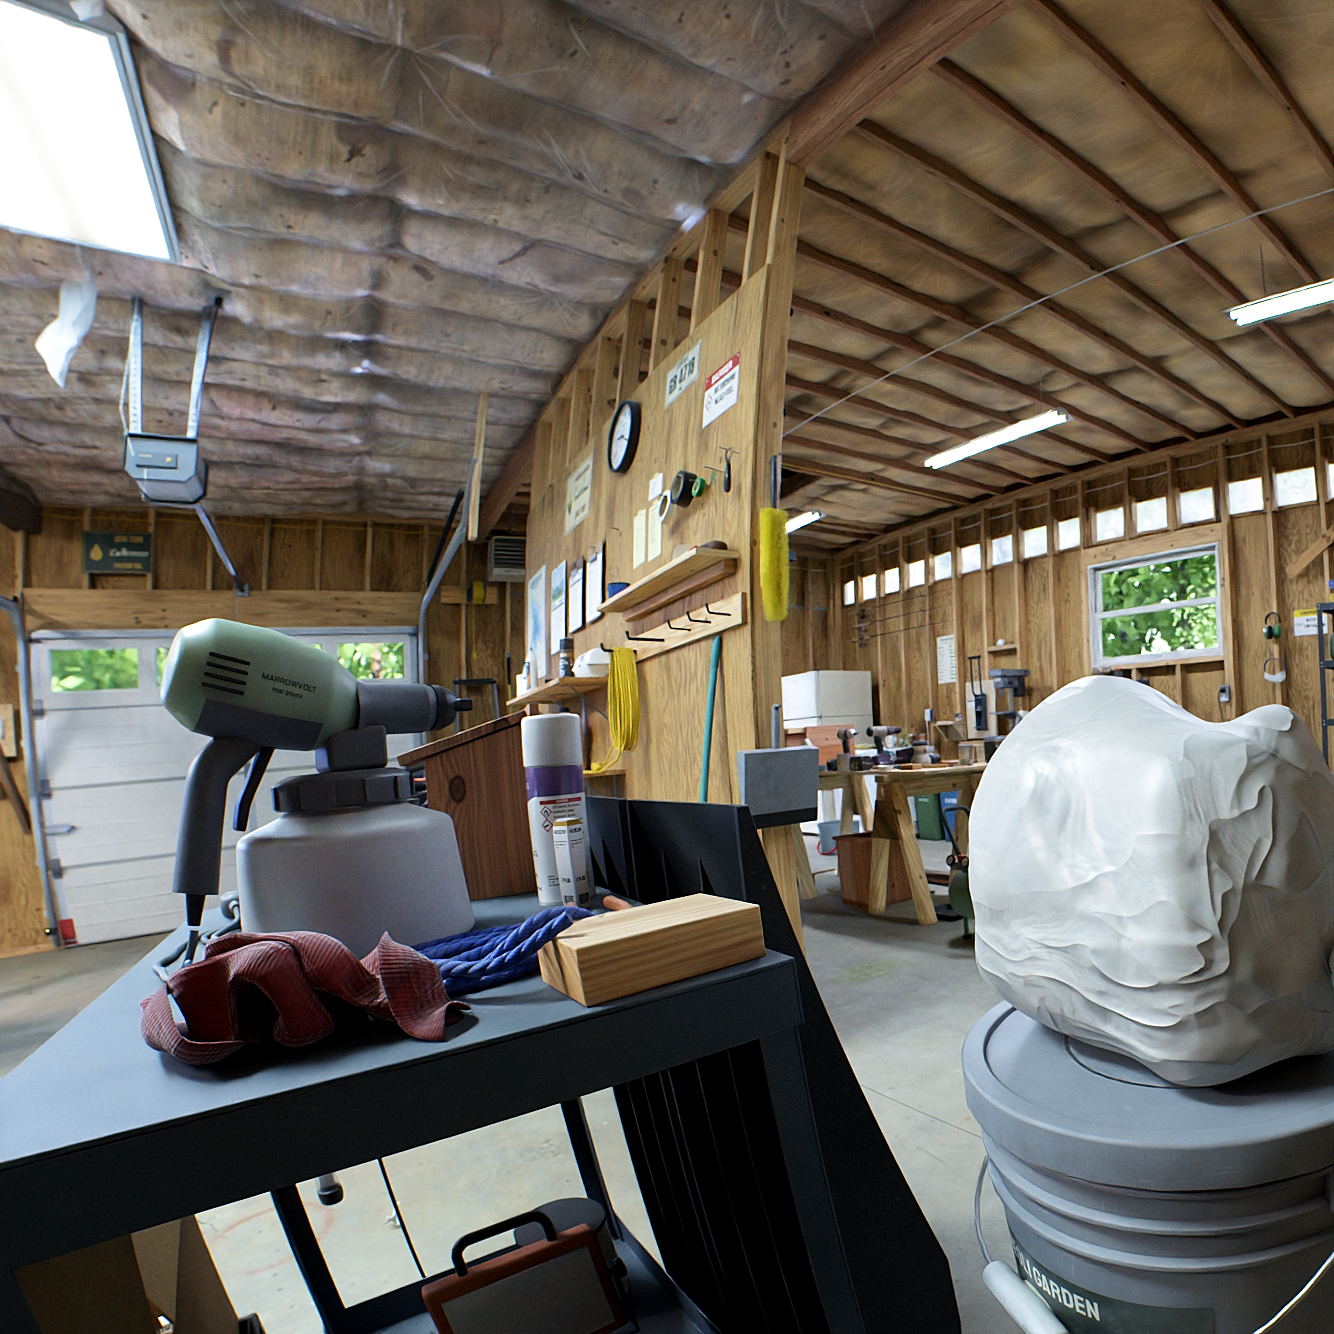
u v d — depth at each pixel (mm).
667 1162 863
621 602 2306
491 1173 1295
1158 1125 382
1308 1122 368
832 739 4818
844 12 1416
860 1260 674
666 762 2372
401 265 1884
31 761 2167
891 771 3784
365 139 1270
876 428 4839
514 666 5212
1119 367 4229
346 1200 1059
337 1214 1007
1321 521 5012
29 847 2216
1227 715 5558
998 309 3441
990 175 2371
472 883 668
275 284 1597
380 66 1080
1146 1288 382
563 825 627
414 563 4458
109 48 671
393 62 1093
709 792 2183
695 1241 880
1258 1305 383
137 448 1440
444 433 3206
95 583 2485
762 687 1999
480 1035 323
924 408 4563
